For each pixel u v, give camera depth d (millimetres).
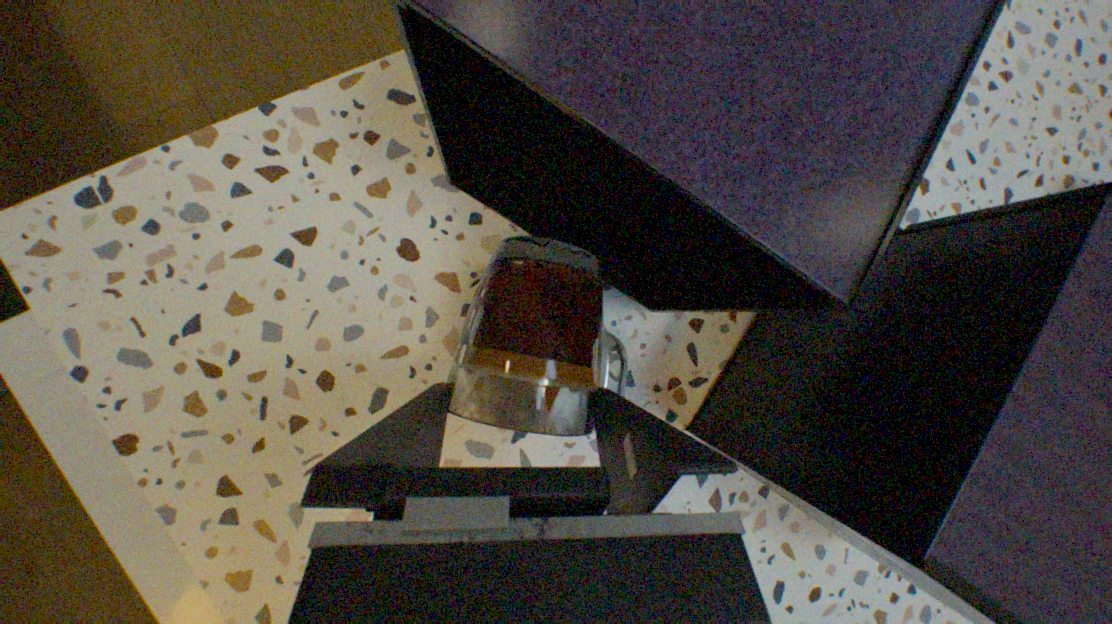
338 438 229
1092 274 133
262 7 899
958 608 173
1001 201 320
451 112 173
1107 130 343
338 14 928
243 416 220
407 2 95
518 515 100
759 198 110
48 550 817
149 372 212
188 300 216
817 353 209
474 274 244
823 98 114
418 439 122
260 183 223
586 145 253
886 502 139
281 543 223
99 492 210
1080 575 132
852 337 196
